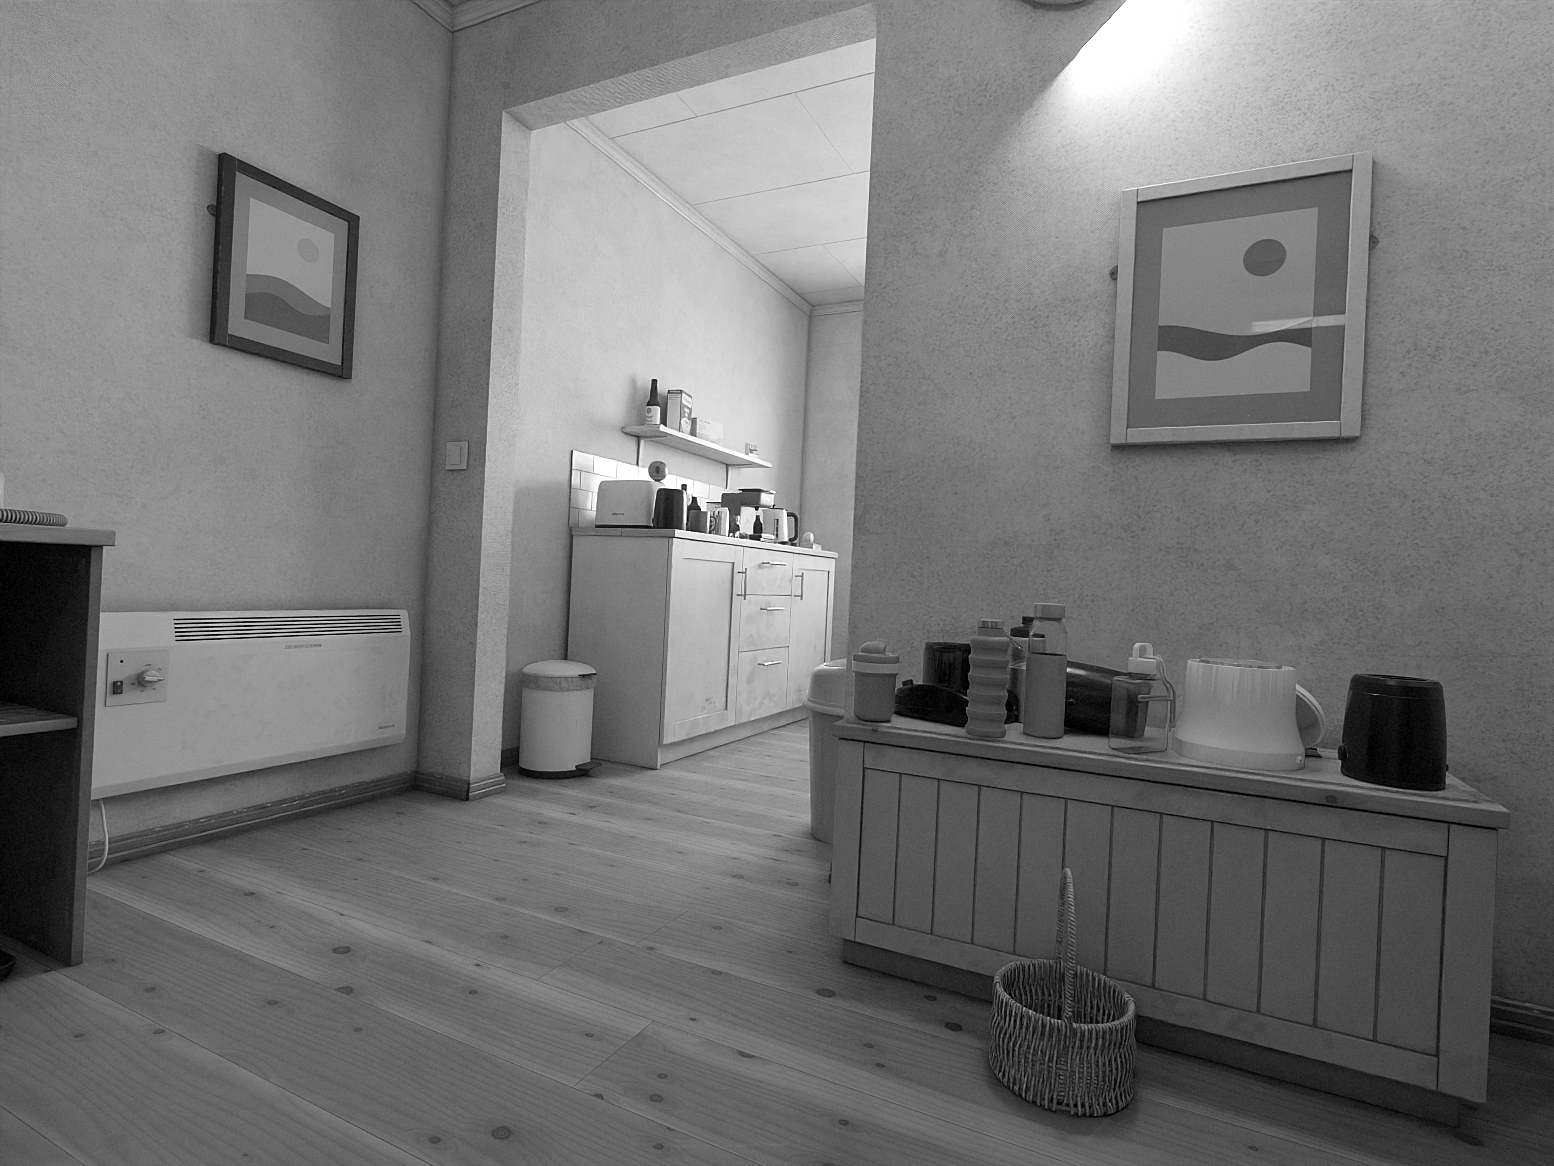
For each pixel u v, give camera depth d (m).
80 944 1.354
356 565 2.307
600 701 3.029
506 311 2.470
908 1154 0.994
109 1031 1.169
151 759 1.787
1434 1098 1.107
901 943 1.417
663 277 3.609
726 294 4.114
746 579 3.329
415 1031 1.205
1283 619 1.508
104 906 1.578
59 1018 1.195
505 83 2.421
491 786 2.482
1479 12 1.401
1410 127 1.440
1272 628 1.516
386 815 2.232
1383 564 1.443
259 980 1.329
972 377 1.777
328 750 2.171
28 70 1.612
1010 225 1.748
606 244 3.244
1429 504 1.415
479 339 2.444
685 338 3.791
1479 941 1.069
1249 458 1.539
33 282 1.633
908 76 1.859
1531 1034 1.329
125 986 1.291
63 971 1.328
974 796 1.371
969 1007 1.352
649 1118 1.037
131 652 1.743
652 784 2.701
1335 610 1.473
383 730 2.317
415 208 2.434
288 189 2.062
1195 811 1.220
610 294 3.280
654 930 1.588
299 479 2.146
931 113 1.833
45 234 1.646
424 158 2.455
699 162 3.342
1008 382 1.742
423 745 2.510
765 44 2.069
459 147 2.501
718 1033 1.238
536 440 2.936
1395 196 1.447
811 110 2.937
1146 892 1.251
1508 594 1.365
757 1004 1.329
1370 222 1.463
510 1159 0.953
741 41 2.062
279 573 2.109
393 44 2.344
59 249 1.668
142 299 1.805
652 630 2.932
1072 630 1.673
